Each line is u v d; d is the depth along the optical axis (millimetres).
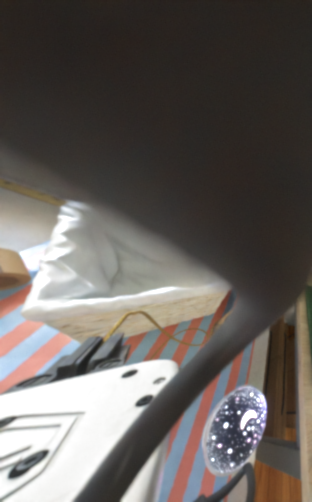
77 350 99
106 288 291
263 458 437
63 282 207
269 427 560
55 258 211
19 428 53
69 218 249
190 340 389
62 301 197
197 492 263
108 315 240
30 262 307
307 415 356
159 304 289
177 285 439
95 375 76
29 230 335
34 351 252
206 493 268
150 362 90
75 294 216
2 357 233
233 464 246
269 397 645
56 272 206
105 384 73
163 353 343
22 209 349
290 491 773
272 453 415
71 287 217
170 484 253
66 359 92
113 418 61
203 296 334
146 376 81
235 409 281
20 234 323
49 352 259
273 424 540
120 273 365
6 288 270
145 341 338
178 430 291
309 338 494
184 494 255
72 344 278
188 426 302
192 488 263
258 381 426
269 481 750
